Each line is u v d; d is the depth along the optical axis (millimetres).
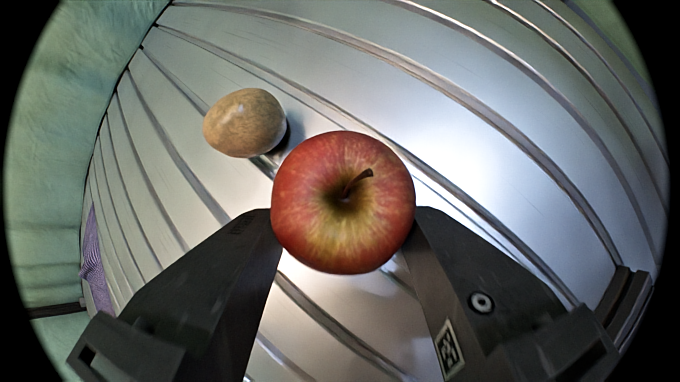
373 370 113
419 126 120
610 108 71
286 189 71
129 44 253
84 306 343
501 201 103
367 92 130
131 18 221
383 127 126
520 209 99
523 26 99
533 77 104
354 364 117
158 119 196
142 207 192
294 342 129
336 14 142
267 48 157
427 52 121
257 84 155
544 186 95
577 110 86
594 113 80
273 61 153
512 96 104
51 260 219
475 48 112
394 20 129
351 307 121
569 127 89
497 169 105
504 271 53
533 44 98
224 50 181
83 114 246
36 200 159
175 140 180
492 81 108
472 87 112
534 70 99
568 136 90
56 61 112
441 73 118
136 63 258
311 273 130
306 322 128
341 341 121
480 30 111
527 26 102
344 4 142
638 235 52
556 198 91
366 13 135
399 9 128
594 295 69
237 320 51
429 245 69
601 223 75
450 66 116
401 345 111
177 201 171
